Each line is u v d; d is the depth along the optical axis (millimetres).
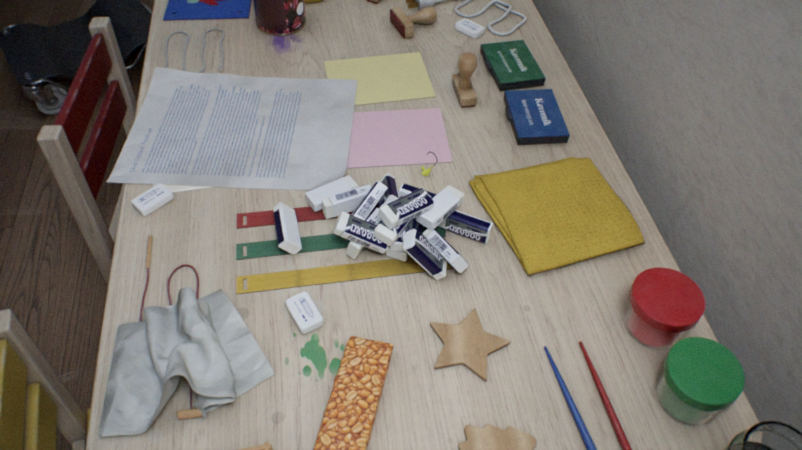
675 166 793
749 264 671
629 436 597
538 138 847
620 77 908
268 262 720
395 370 637
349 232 693
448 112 895
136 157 824
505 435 591
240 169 813
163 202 769
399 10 1020
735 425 604
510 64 946
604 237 738
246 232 748
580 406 616
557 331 669
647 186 866
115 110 1084
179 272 709
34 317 1298
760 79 623
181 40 995
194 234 744
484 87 933
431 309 684
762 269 651
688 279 649
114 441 584
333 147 842
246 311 678
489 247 740
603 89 963
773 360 645
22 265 1383
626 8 869
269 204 777
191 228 750
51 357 1241
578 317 681
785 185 605
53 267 1381
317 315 662
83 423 837
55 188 1533
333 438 575
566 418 608
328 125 871
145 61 958
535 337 664
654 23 804
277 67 955
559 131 851
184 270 711
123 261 717
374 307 684
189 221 757
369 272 712
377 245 700
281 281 702
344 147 842
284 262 720
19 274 1367
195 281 701
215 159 824
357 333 663
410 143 851
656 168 838
